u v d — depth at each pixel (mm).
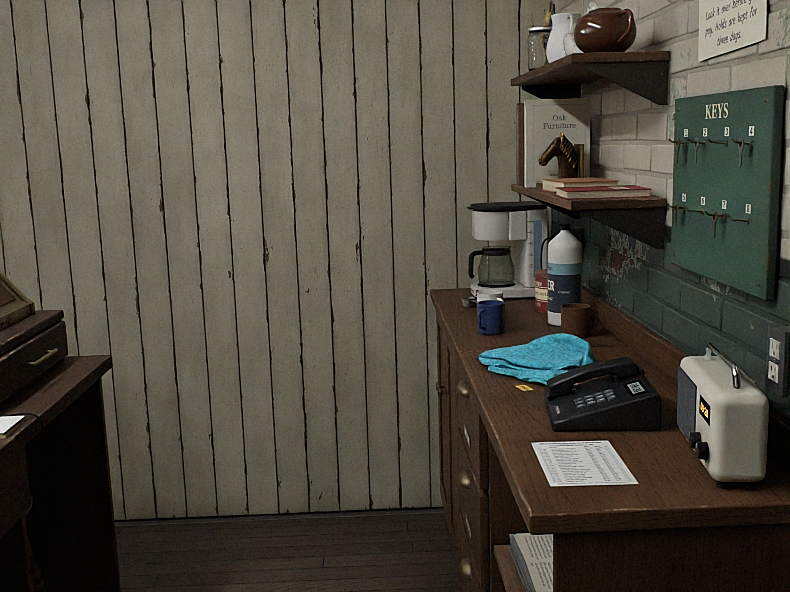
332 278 3247
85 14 3055
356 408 3337
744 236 1537
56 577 2375
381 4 3082
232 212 3192
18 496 1694
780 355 1373
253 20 3077
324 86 3125
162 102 3116
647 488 1349
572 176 2480
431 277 3258
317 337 3284
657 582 1312
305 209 3199
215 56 3095
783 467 1416
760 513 1282
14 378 1877
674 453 1493
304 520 3357
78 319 3242
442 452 3238
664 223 2017
